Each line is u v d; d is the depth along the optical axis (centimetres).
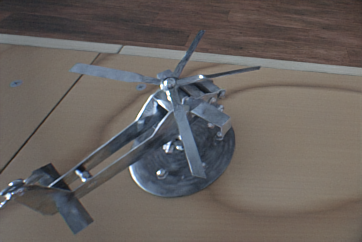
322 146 24.2
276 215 19.3
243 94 27.5
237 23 204.4
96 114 23.2
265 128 24.7
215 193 19.8
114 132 22.2
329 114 27.2
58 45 28.8
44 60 26.9
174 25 190.6
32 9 180.4
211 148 22.0
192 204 19.0
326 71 32.2
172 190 19.2
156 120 18.9
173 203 18.9
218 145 22.3
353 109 28.2
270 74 30.3
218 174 20.7
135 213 18.1
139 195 18.9
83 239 16.6
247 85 28.5
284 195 20.4
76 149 20.7
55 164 19.6
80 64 16.4
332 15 236.2
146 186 19.2
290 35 202.9
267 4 233.7
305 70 31.9
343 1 260.6
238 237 17.9
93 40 166.4
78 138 21.4
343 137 25.3
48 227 16.8
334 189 21.4
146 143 16.4
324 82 30.7
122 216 17.8
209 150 21.9
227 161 21.6
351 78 31.9
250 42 188.9
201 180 20.0
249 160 22.1
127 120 23.2
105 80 26.2
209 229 18.0
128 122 23.1
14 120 21.7
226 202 19.4
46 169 14.9
